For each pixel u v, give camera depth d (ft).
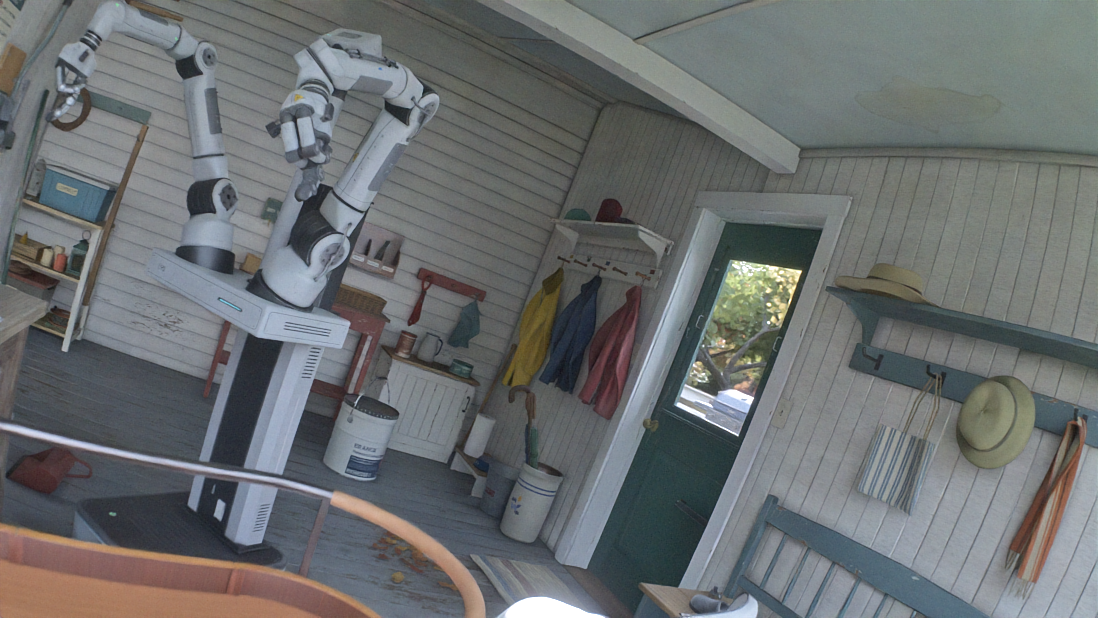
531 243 16.397
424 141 14.873
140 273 12.973
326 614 2.947
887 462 6.633
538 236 16.413
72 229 12.160
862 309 7.413
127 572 2.449
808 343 8.484
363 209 5.106
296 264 5.081
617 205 13.538
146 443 9.359
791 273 9.712
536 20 7.760
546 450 13.435
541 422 13.973
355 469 11.871
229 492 6.063
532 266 16.499
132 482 7.944
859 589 6.602
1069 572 4.511
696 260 11.449
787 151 9.527
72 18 5.649
